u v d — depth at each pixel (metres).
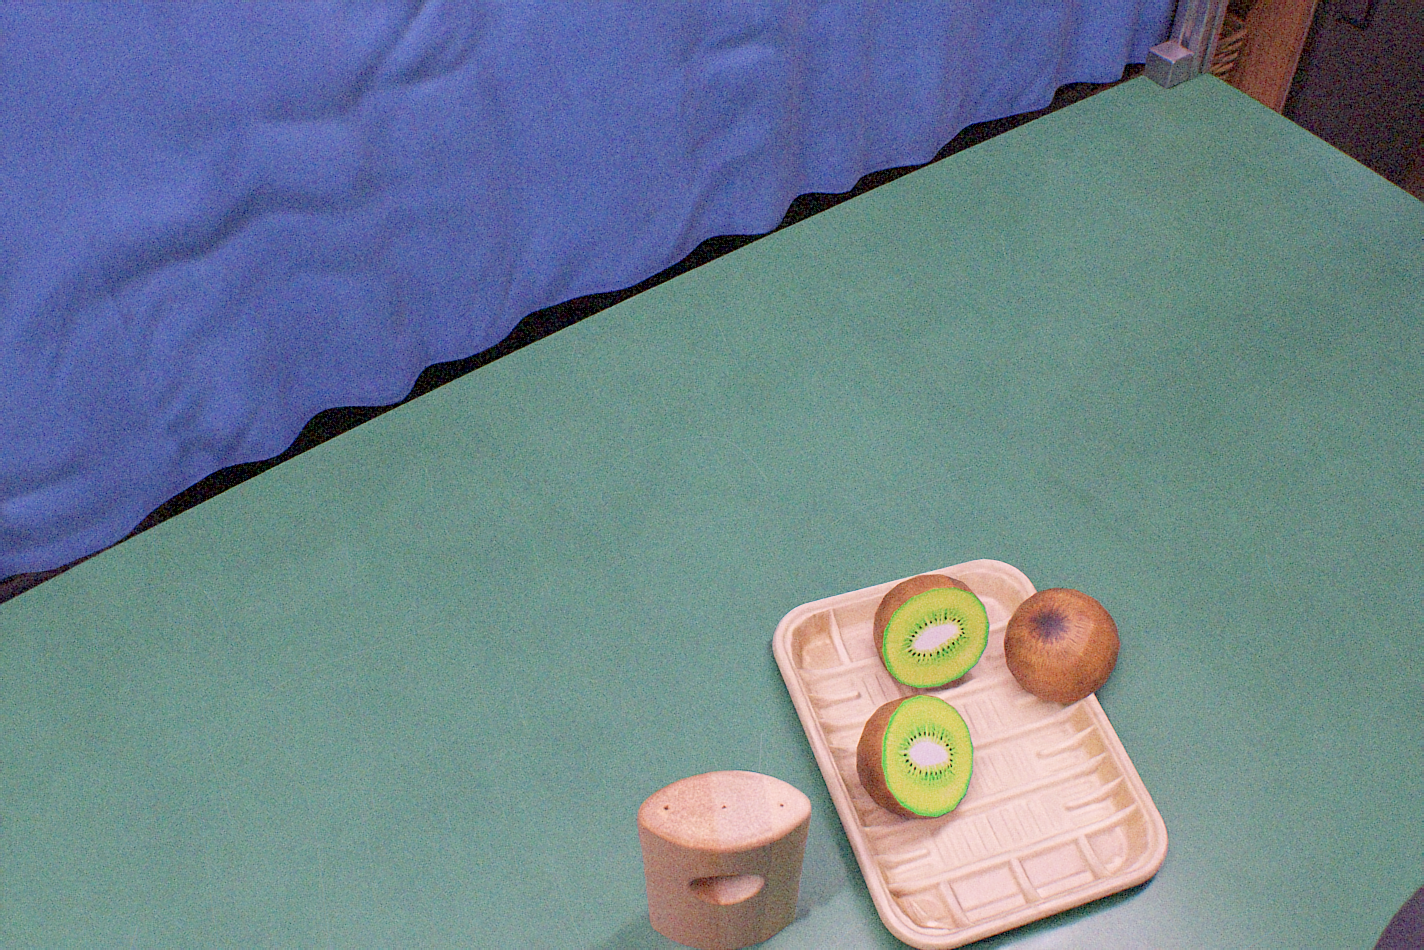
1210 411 0.744
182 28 0.535
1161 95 0.983
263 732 0.602
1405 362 0.775
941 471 0.712
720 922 0.507
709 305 0.805
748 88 0.767
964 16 0.845
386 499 0.700
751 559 0.672
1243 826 0.565
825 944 0.533
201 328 0.639
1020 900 0.542
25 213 0.538
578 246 0.782
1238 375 0.765
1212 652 0.630
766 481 0.707
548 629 0.643
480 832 0.568
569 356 0.775
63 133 0.529
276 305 0.674
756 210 0.839
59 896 0.542
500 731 0.603
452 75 0.636
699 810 0.459
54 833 0.563
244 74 0.573
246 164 0.608
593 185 0.751
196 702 0.612
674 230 0.812
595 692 0.618
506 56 0.662
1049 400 0.749
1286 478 0.708
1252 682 0.617
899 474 0.711
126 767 0.587
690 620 0.646
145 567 0.668
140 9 0.507
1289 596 0.652
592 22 0.669
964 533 0.682
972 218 0.867
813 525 0.687
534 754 0.595
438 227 0.697
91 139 0.540
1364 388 0.758
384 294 0.695
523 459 0.719
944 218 0.867
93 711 0.608
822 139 0.852
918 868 0.555
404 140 0.649
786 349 0.778
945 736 0.559
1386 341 0.788
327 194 0.631
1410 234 0.868
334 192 0.631
